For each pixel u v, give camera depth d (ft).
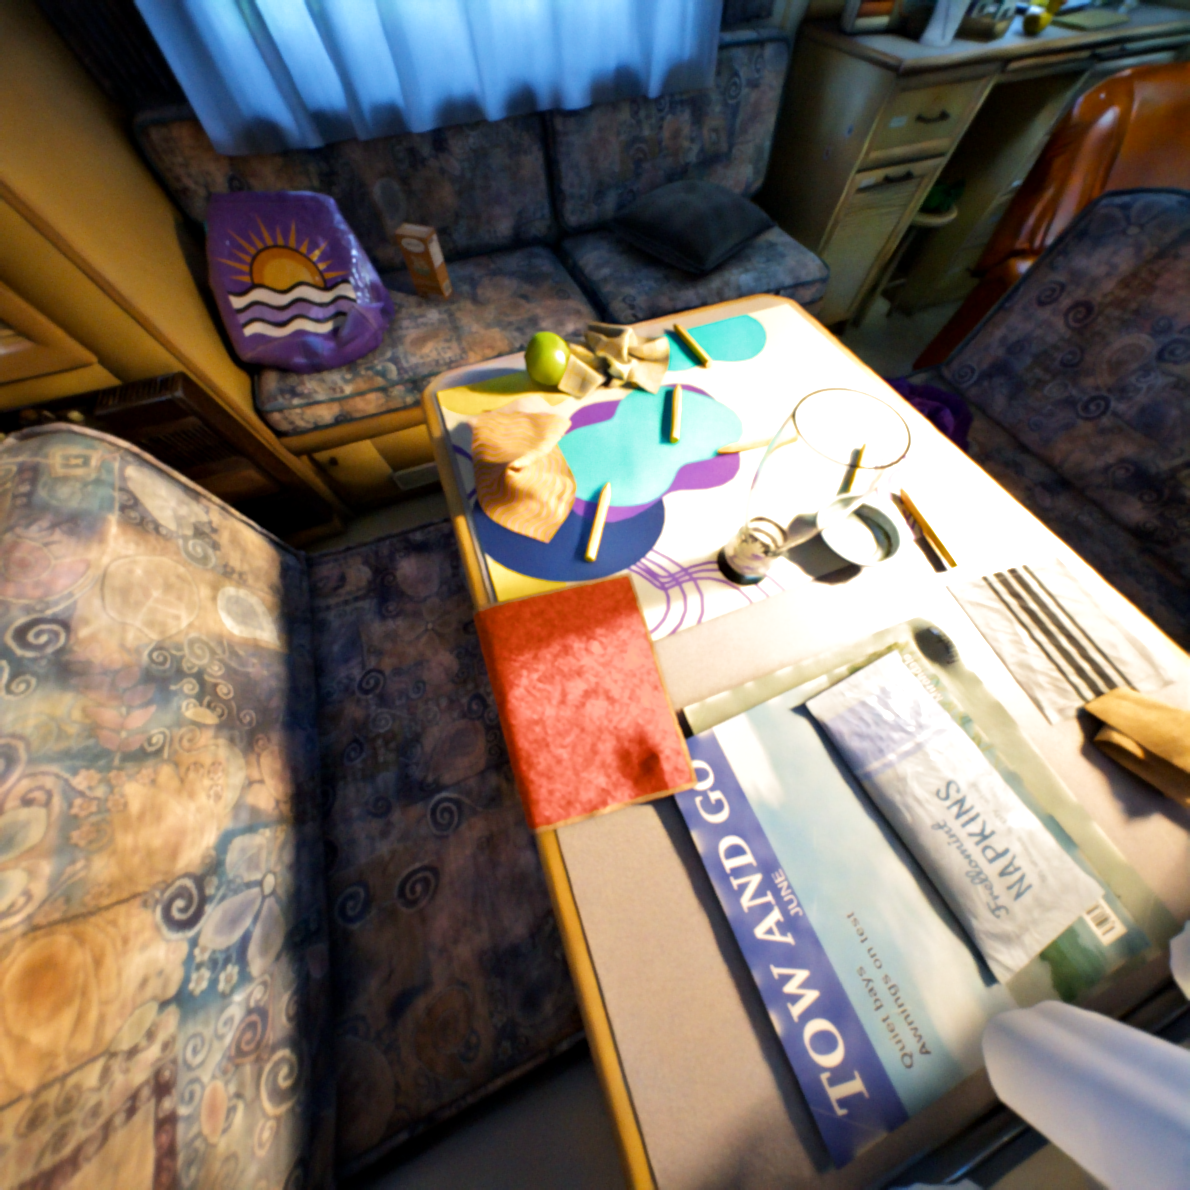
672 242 3.500
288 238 2.826
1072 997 0.858
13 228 1.869
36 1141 0.749
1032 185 3.735
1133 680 1.191
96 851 0.970
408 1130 1.365
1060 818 1.017
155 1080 0.934
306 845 1.597
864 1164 0.769
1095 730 1.130
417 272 3.311
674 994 0.883
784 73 3.622
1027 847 0.935
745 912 0.928
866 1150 0.777
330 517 3.897
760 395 1.787
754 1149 0.779
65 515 1.229
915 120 3.591
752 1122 0.795
